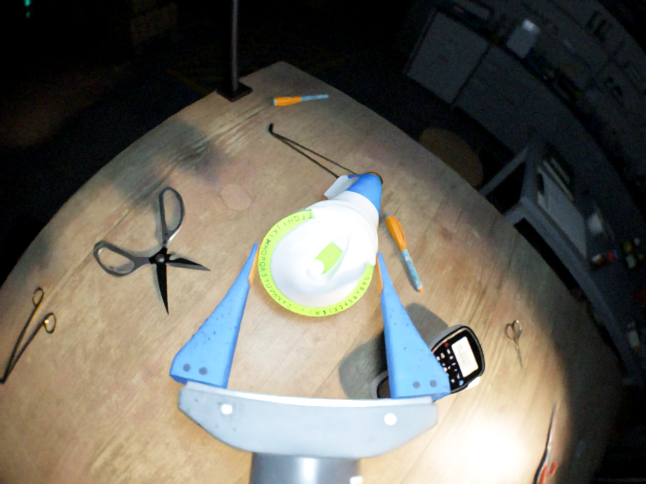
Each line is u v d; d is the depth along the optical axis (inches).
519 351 15.48
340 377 13.03
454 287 16.62
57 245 11.79
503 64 61.15
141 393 10.29
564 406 14.28
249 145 17.88
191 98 64.72
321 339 13.68
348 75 83.18
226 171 16.63
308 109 20.67
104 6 67.38
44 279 10.67
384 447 3.89
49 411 7.49
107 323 11.21
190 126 17.67
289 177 17.39
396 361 5.56
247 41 83.96
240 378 11.99
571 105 55.29
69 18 60.19
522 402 13.99
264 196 16.43
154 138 16.63
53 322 9.96
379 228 17.20
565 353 16.49
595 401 14.95
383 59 95.84
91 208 13.43
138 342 11.36
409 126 76.97
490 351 15.23
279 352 12.97
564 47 50.95
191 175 15.99
